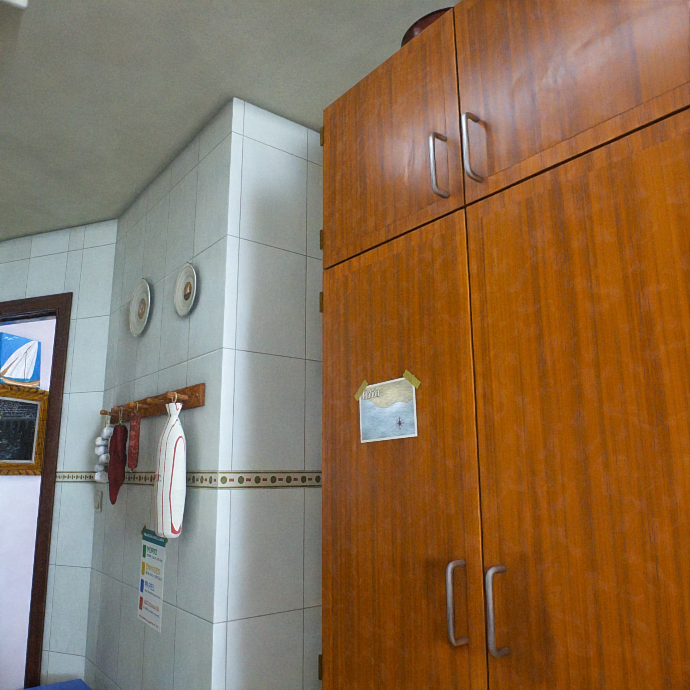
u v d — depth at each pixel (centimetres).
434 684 88.7
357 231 118.6
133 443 199.5
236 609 157.7
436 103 104.7
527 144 87.7
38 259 287.2
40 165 225.6
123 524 216.4
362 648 102.3
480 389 89.2
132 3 147.1
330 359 120.5
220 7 148.9
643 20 75.1
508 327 86.4
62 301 274.3
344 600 107.7
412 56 111.7
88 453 253.5
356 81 178.4
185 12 150.4
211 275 181.1
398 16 152.4
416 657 92.3
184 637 165.5
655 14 73.9
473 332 91.6
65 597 243.4
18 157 219.5
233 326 171.7
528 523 79.6
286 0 146.9
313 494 179.4
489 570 80.0
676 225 68.9
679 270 68.0
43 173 231.7
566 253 80.2
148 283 227.2
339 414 115.8
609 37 78.8
